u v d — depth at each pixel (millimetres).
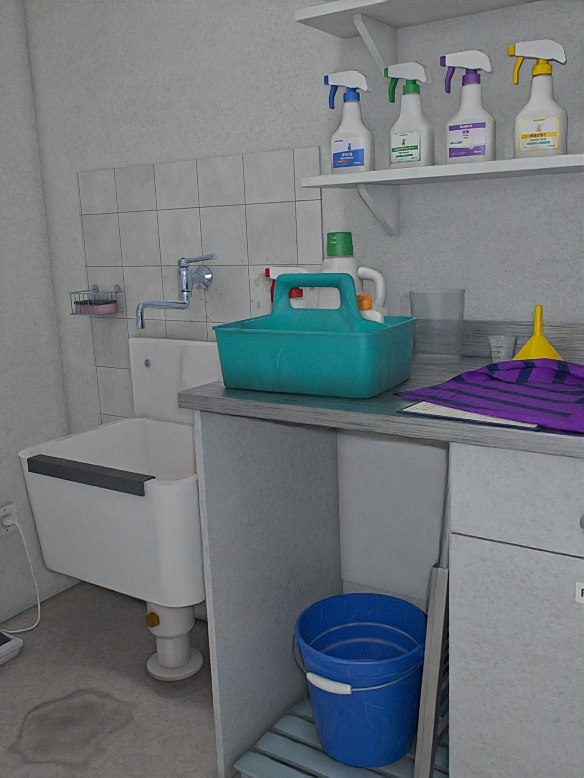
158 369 2125
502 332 1585
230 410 1332
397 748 1567
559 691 1114
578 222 1477
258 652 1657
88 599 2427
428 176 1419
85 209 2205
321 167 1764
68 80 2155
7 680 1998
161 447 2138
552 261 1519
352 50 1666
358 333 1234
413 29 1583
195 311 2049
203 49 1882
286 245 1848
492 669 1168
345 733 1545
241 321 1470
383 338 1279
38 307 2321
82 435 2032
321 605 1717
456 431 1102
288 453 1694
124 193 2109
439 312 1672
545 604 1099
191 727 1778
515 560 1112
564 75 1440
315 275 1374
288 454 1694
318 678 1508
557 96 1454
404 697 1530
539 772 1157
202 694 1903
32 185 2268
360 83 1553
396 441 1781
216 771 1630
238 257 1935
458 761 1235
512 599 1127
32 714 1851
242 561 1580
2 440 2252
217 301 2001
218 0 1830
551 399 1196
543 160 1301
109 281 2208
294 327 1417
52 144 2241
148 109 2015
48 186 2286
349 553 1919
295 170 1794
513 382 1332
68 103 2173
